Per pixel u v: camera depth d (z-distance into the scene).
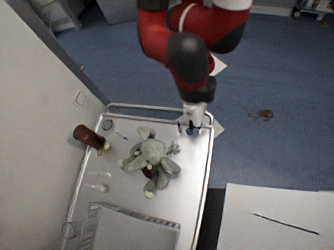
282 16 2.038
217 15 0.359
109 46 2.603
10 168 0.428
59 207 0.650
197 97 0.398
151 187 0.589
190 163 0.635
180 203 0.578
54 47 0.549
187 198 0.580
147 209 0.591
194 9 0.426
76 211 0.635
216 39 0.415
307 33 1.912
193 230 0.525
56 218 0.628
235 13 0.329
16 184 0.448
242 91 1.732
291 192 0.521
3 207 0.394
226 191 0.586
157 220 0.522
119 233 0.564
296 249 0.429
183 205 0.572
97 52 2.608
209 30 0.408
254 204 0.540
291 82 1.645
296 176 1.244
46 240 0.560
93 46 2.731
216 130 1.599
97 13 3.398
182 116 1.741
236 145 1.504
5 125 0.407
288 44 1.889
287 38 1.938
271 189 0.547
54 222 0.615
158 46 0.336
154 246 0.522
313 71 1.637
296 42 1.878
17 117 0.447
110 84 2.186
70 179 0.726
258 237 0.485
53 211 0.613
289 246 0.441
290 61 1.767
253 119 1.572
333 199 0.461
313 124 1.391
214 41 0.424
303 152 1.312
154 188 0.592
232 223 0.530
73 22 3.031
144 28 0.355
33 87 0.495
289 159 1.323
